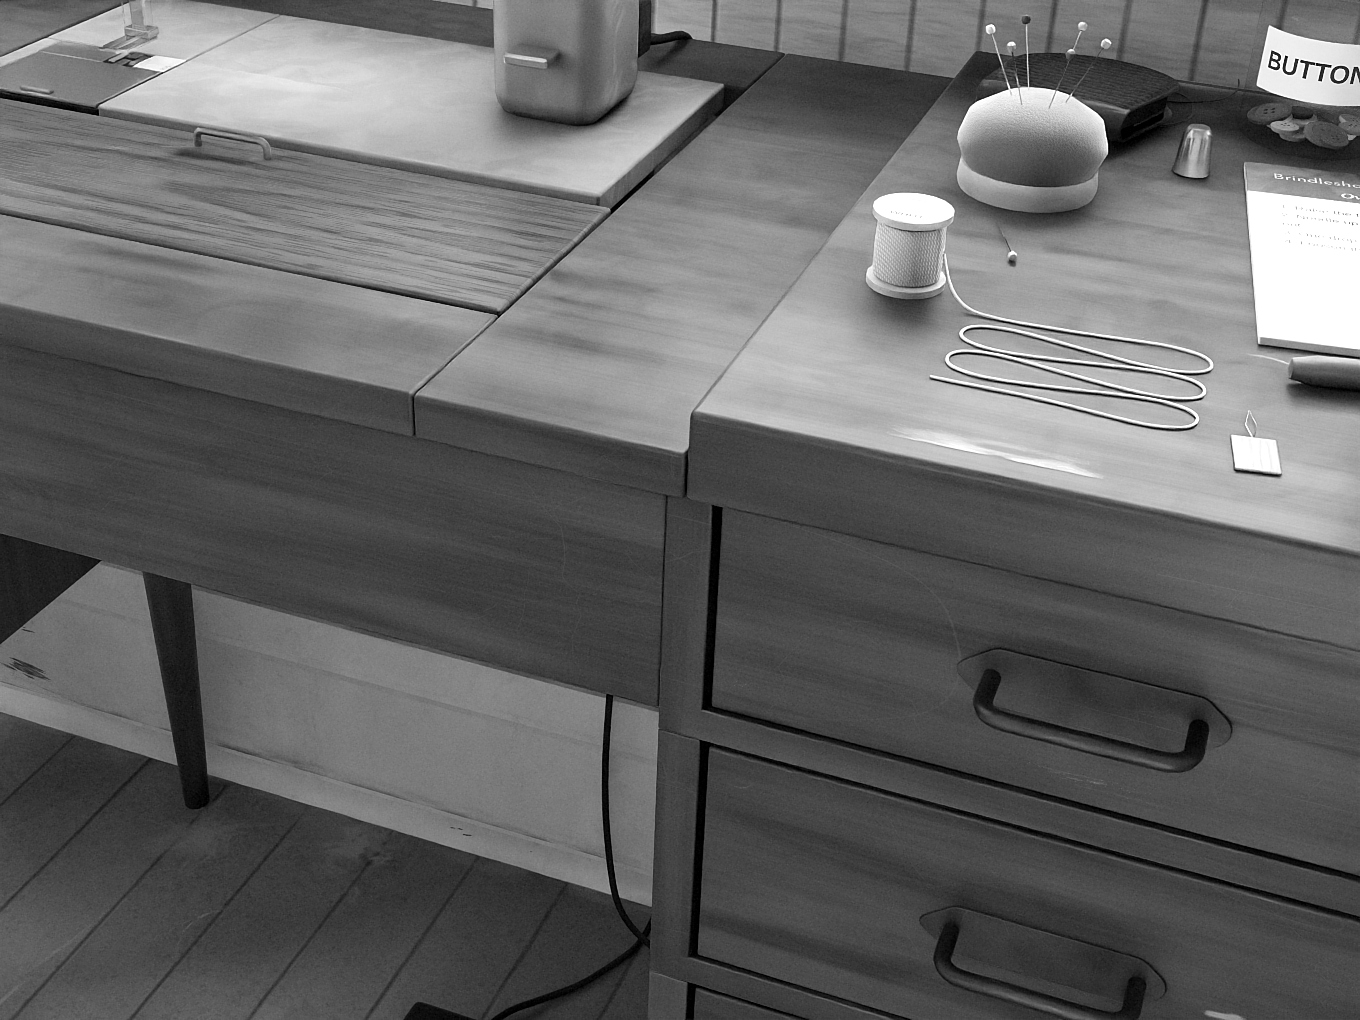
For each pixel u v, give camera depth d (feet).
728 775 2.397
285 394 2.289
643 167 2.928
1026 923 2.337
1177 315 2.355
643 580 2.280
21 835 5.000
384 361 2.289
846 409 2.100
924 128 2.940
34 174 2.786
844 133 3.077
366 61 3.276
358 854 4.978
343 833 5.049
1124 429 2.082
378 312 2.411
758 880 2.473
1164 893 2.232
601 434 2.148
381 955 4.664
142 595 5.058
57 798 5.136
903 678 2.213
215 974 4.587
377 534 2.405
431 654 4.794
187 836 5.015
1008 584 2.091
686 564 2.243
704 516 2.196
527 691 4.718
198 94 3.091
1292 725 2.047
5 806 5.099
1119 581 1.986
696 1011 2.652
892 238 2.341
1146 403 2.140
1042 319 2.330
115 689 5.279
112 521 2.578
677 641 2.310
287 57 3.279
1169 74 3.380
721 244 2.649
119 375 2.431
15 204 2.682
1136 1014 2.260
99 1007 4.480
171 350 2.322
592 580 2.310
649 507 2.219
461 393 2.223
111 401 2.461
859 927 2.449
